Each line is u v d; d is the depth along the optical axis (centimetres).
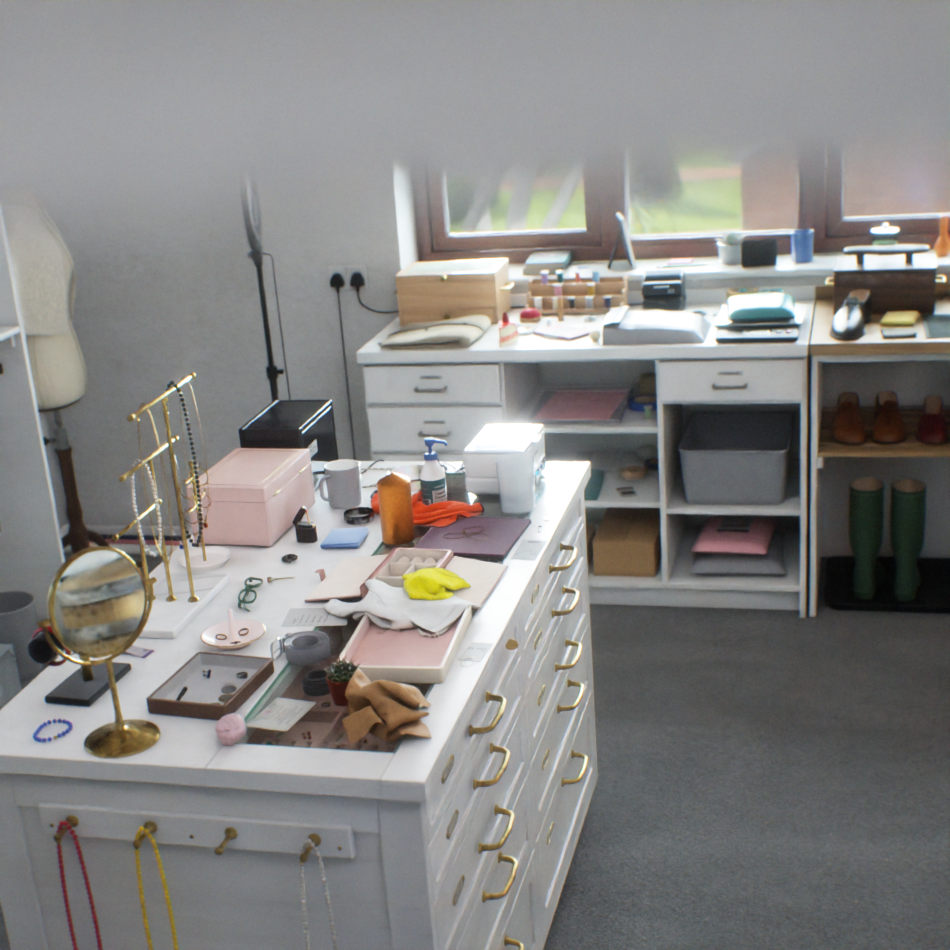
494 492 343.3
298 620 289.3
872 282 474.6
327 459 367.3
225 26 13.5
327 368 562.1
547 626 327.0
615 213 534.1
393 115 13.8
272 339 563.9
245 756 241.1
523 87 13.5
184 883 251.5
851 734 416.0
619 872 364.5
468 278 507.4
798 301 503.5
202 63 14.0
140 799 246.6
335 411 567.5
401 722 242.5
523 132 13.5
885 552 526.8
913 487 489.4
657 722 432.1
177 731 251.1
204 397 580.3
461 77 13.6
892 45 12.6
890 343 446.1
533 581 301.8
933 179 13.4
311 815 238.4
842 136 13.5
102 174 15.6
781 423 512.8
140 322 576.2
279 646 279.1
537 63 13.4
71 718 259.1
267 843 241.7
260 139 14.2
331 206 15.0
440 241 556.2
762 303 465.2
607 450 540.9
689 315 478.7
